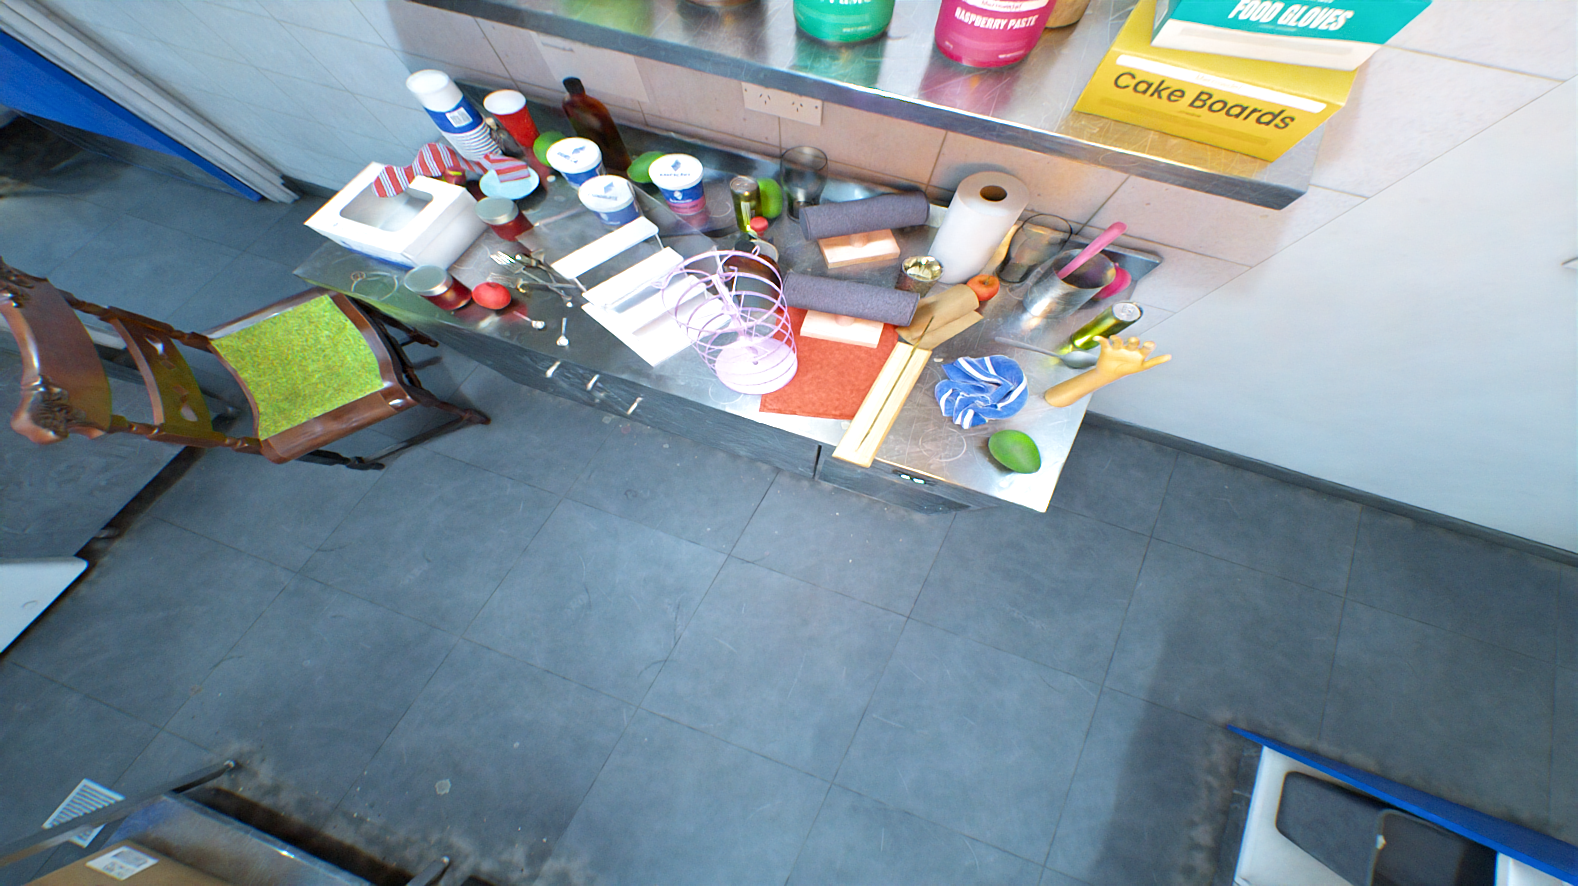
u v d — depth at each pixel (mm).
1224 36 443
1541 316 842
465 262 1049
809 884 1399
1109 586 1667
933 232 1075
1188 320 1143
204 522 1738
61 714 1540
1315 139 514
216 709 1545
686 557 1698
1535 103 582
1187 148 509
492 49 1040
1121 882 1401
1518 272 782
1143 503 1761
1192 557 1698
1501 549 1707
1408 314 927
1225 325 1118
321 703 1550
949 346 982
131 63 1619
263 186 2101
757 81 573
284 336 1509
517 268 1041
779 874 1407
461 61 1105
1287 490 1776
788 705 1549
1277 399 1329
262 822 1448
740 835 1437
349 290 1026
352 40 1156
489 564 1691
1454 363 1006
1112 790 1474
